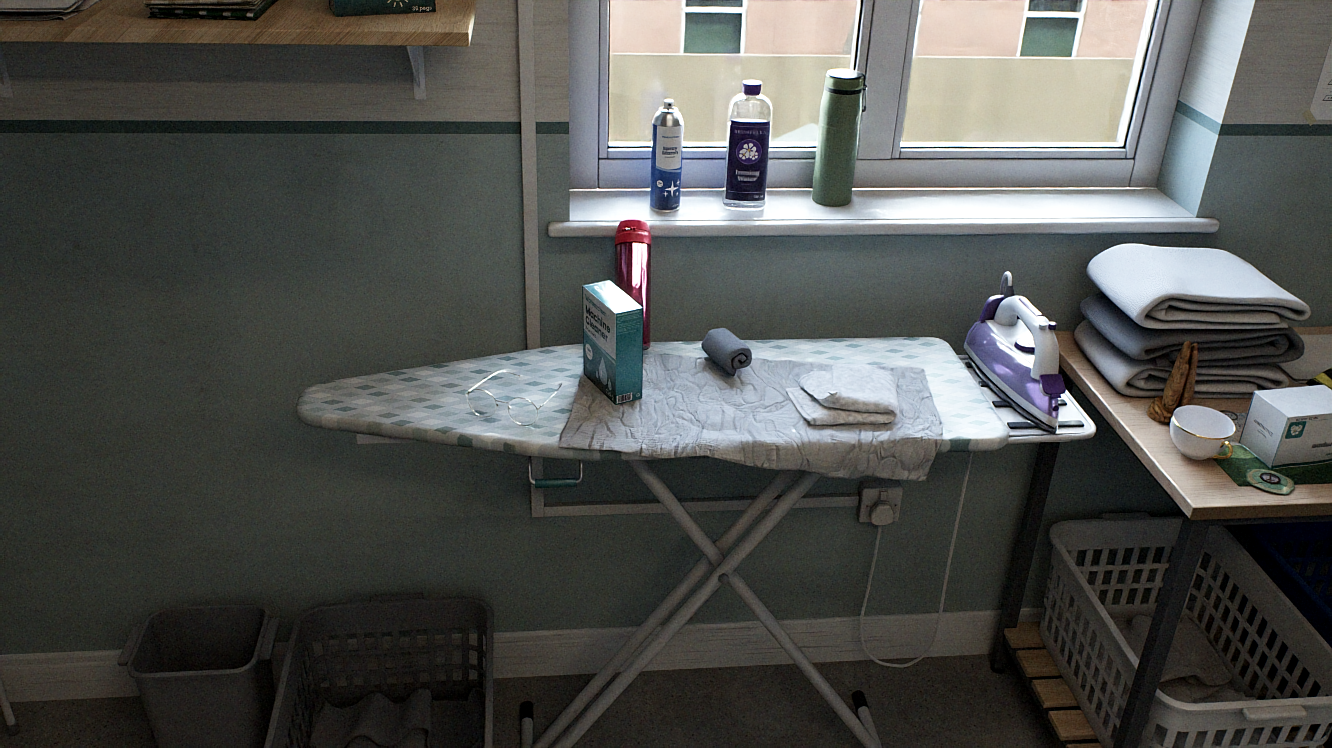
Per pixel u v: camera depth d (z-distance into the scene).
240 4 1.666
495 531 2.408
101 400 2.165
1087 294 2.282
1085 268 2.253
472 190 2.043
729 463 2.387
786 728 2.484
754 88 2.062
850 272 2.202
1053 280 2.258
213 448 2.240
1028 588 2.645
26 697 2.469
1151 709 2.081
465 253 2.100
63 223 1.994
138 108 1.913
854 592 2.594
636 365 1.858
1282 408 1.841
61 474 2.232
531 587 2.490
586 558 2.467
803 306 2.227
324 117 1.953
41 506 2.262
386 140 1.984
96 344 2.109
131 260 2.039
